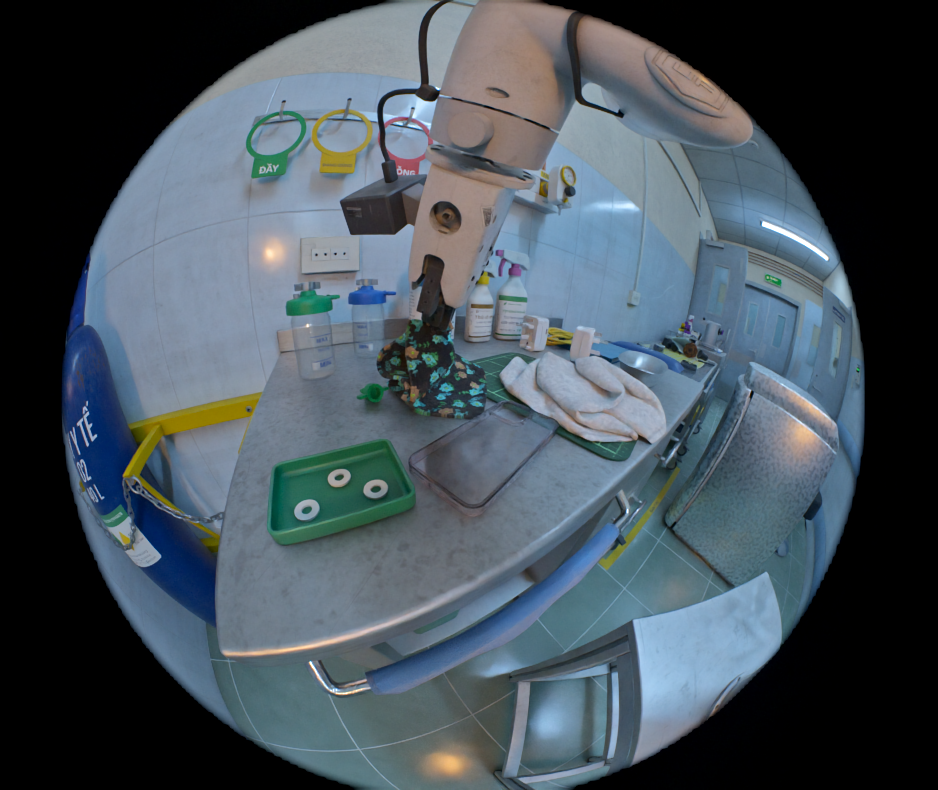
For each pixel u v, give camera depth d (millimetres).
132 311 194
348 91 238
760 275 1795
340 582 103
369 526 140
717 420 2229
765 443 538
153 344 262
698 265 1749
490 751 228
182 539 295
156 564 182
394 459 184
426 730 304
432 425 251
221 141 157
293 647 64
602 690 386
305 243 376
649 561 854
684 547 876
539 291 771
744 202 989
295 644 66
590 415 251
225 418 400
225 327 365
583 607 714
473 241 130
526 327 519
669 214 1070
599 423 246
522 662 542
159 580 176
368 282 382
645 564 844
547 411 279
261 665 55
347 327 507
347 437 220
